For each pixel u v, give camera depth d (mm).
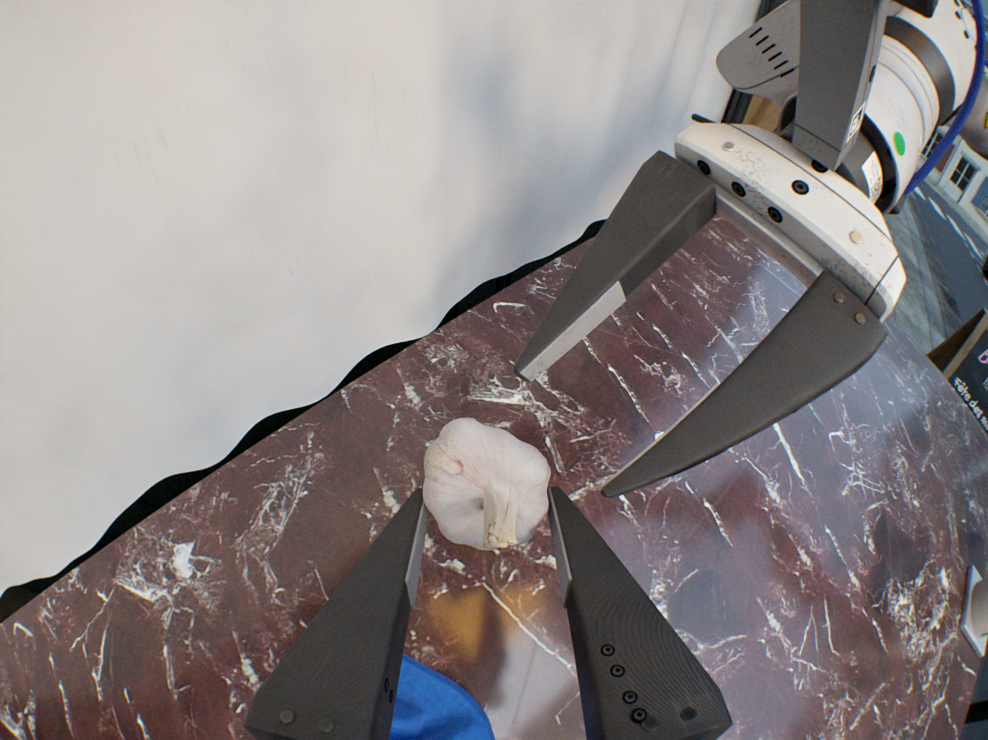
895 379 429
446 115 255
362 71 198
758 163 131
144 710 168
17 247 110
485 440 165
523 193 391
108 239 155
